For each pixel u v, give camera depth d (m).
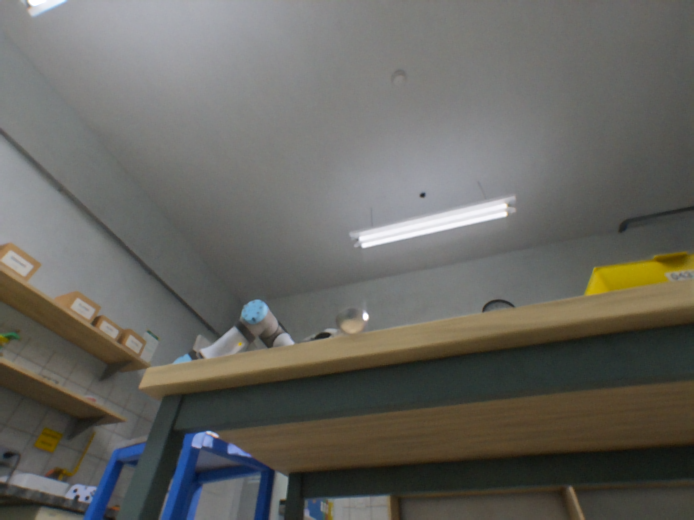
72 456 1.990
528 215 3.088
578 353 0.448
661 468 0.741
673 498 1.926
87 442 2.081
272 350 0.559
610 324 0.440
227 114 2.477
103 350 2.165
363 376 0.519
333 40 2.144
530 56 2.195
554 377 0.438
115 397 2.304
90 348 2.149
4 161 1.982
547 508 2.051
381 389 0.497
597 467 0.772
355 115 2.473
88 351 2.175
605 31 2.100
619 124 2.499
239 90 2.360
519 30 2.098
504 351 0.479
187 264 3.274
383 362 0.515
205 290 3.450
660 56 2.194
